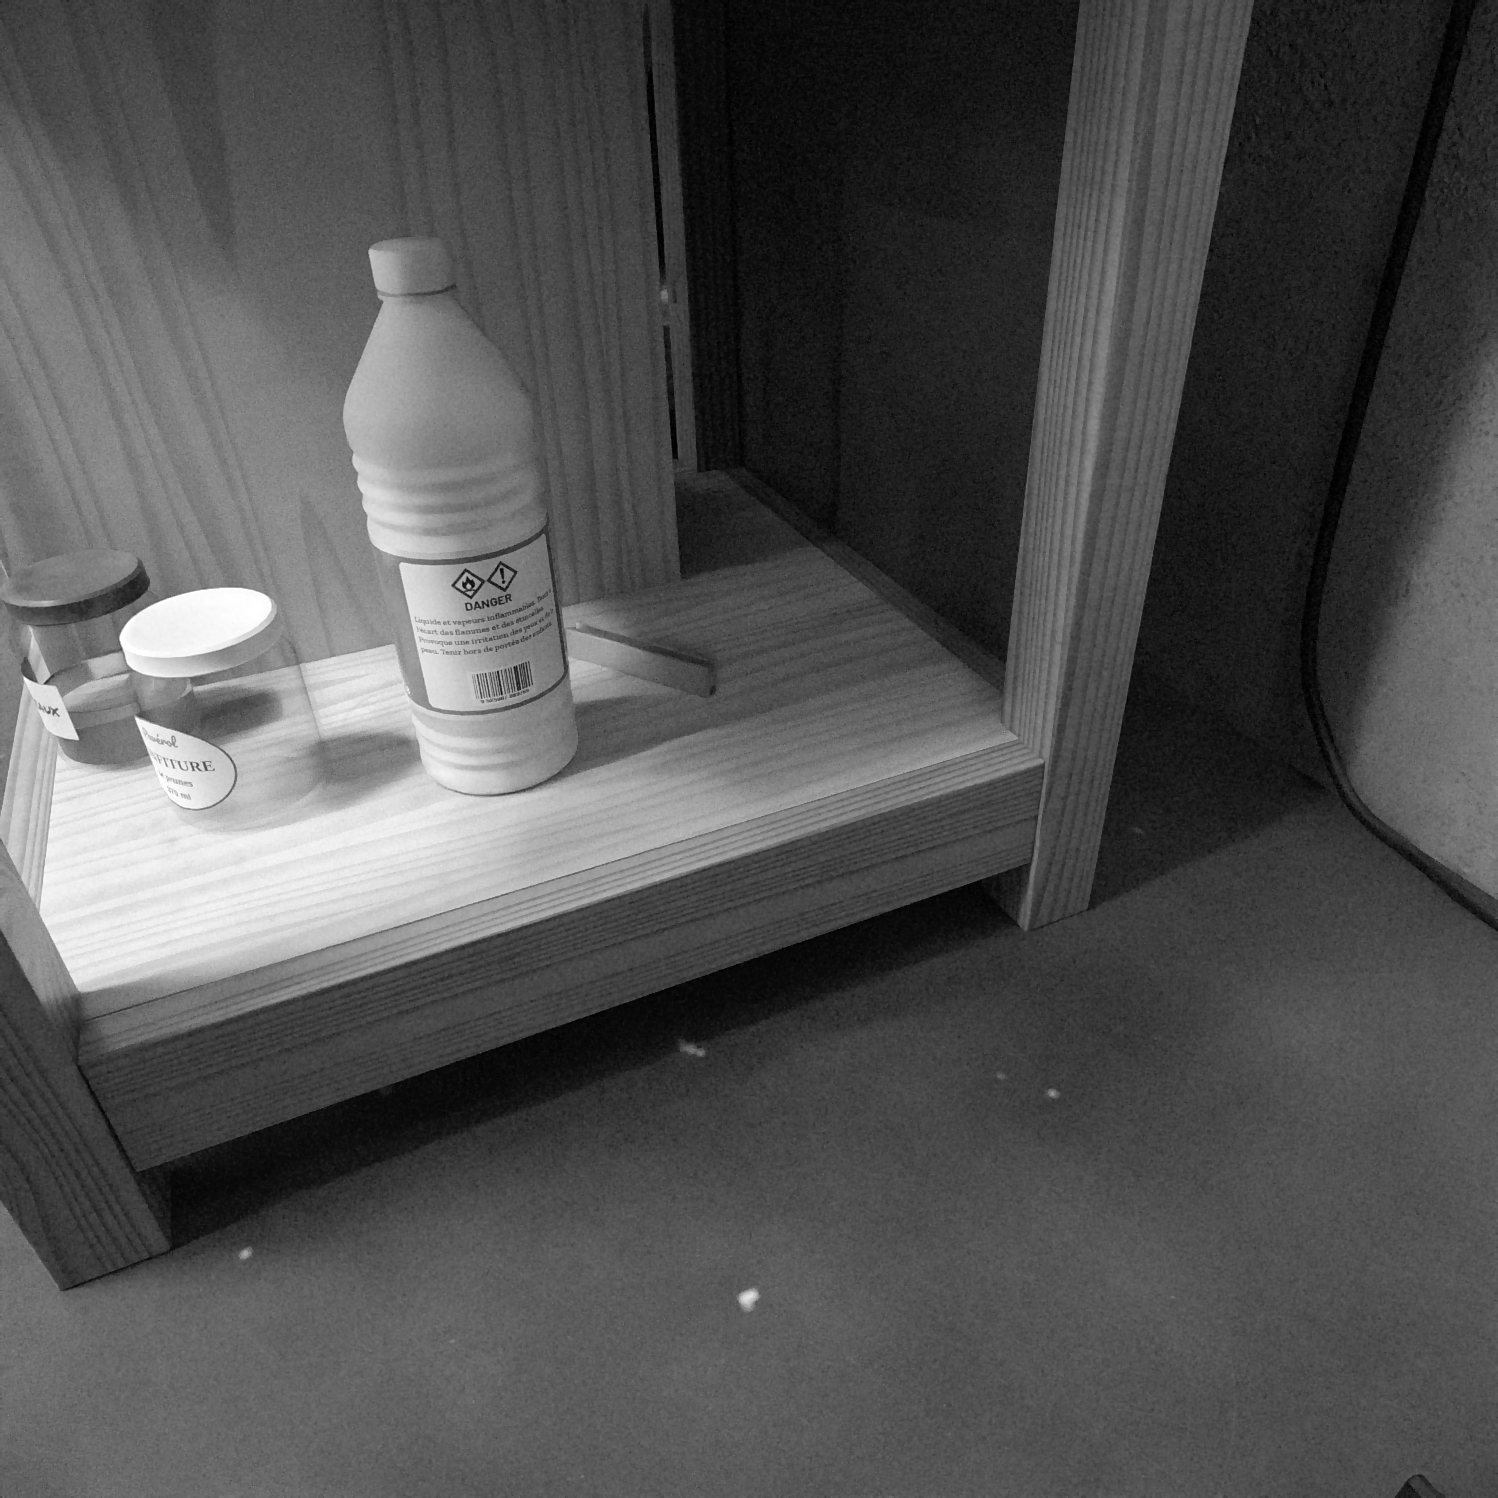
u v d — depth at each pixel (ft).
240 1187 1.808
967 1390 1.516
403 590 1.767
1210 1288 1.624
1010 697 2.074
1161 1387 1.512
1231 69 1.470
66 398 1.976
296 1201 1.784
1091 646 1.906
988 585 2.294
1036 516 1.865
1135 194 1.503
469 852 1.848
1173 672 2.987
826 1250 1.690
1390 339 2.190
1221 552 2.726
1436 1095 1.892
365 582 2.364
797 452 2.955
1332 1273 1.638
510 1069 1.993
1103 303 1.599
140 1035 1.536
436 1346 1.585
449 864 1.823
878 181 2.288
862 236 2.396
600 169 2.155
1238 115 2.374
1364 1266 1.646
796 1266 1.670
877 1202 1.754
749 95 2.698
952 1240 1.698
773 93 2.589
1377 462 2.283
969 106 1.969
